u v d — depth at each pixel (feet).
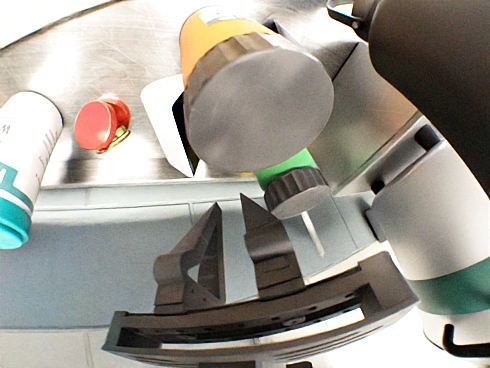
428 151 0.621
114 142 0.720
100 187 0.949
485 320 0.290
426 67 0.278
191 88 0.270
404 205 0.711
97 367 0.437
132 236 0.878
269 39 0.233
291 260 0.237
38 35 0.347
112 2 0.401
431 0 0.195
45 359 0.345
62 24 0.370
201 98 0.252
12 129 0.380
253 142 0.370
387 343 0.926
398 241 0.778
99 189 0.939
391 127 0.729
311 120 0.360
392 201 0.782
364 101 0.845
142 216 0.965
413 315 1.159
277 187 0.740
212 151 0.357
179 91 0.672
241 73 0.236
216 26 0.327
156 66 0.692
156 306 0.246
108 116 0.633
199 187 1.229
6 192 0.326
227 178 1.290
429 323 0.543
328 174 1.117
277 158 0.444
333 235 1.410
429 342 0.523
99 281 0.676
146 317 0.233
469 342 0.315
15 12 0.232
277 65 0.238
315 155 1.210
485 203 0.392
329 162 1.105
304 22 0.681
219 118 0.294
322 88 0.294
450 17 0.176
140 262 0.820
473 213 0.424
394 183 0.761
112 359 0.489
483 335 0.278
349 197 1.813
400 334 1.000
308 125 0.371
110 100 0.705
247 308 0.206
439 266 0.522
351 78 0.893
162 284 0.278
